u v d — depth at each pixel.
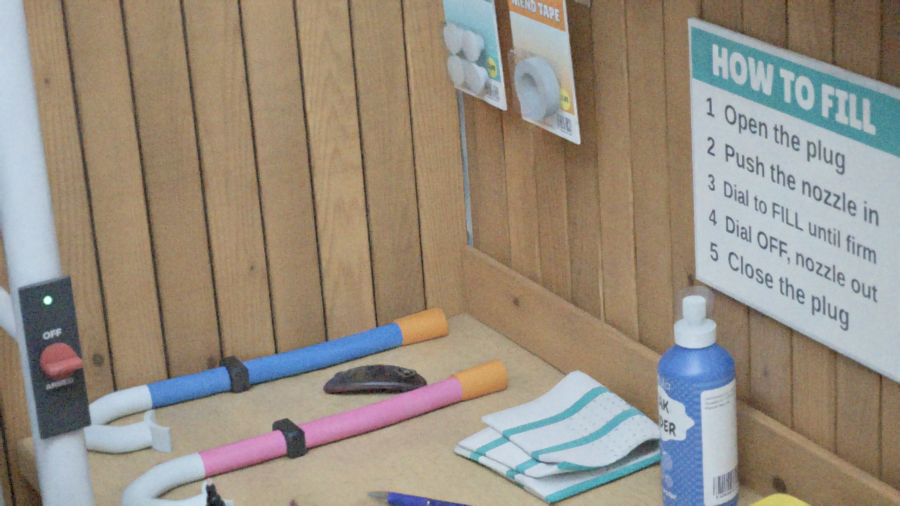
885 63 1.548
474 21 1.957
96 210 1.969
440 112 2.117
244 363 2.057
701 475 1.736
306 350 2.076
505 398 2.001
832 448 1.718
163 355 2.044
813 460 1.715
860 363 1.658
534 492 1.821
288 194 2.060
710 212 1.769
